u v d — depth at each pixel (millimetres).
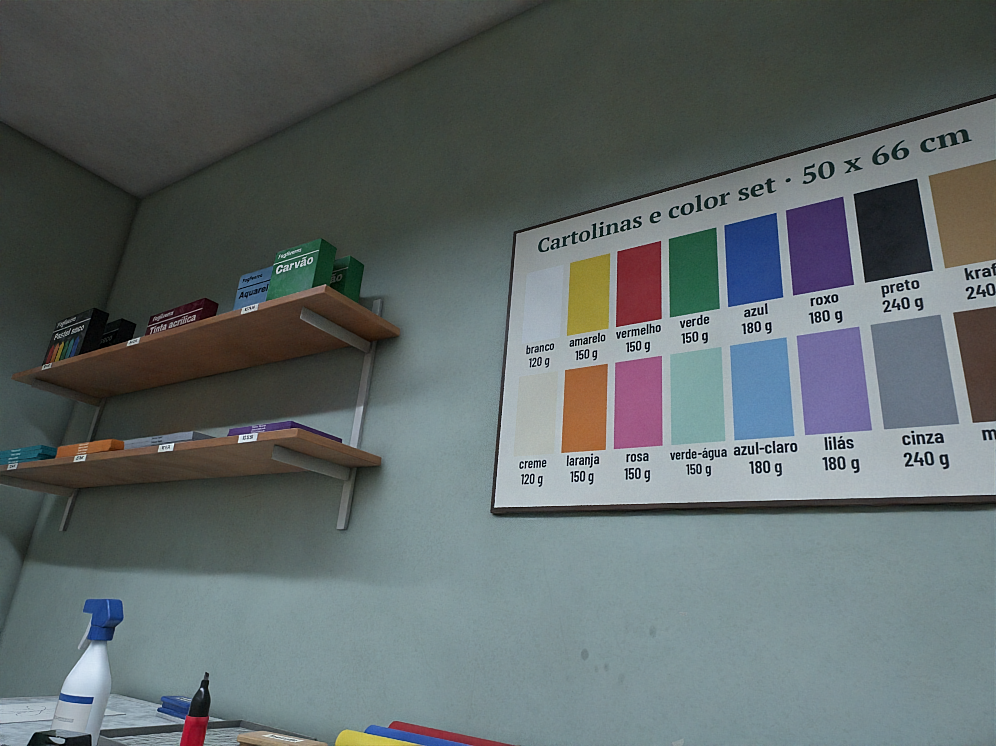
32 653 2044
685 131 1358
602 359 1267
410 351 1582
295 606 1504
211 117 2283
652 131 1406
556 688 1112
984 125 1032
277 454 1375
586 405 1252
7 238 2359
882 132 1117
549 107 1606
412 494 1427
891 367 987
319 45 1953
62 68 2122
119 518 2034
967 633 846
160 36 1969
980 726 809
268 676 1476
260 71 2067
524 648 1167
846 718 884
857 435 981
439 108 1850
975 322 948
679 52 1439
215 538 1745
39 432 2365
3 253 2342
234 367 1914
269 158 2293
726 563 1032
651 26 1512
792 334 1085
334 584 1462
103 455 1690
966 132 1043
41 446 1918
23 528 2286
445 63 1908
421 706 1240
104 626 971
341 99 2153
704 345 1162
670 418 1151
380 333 1596
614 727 1040
